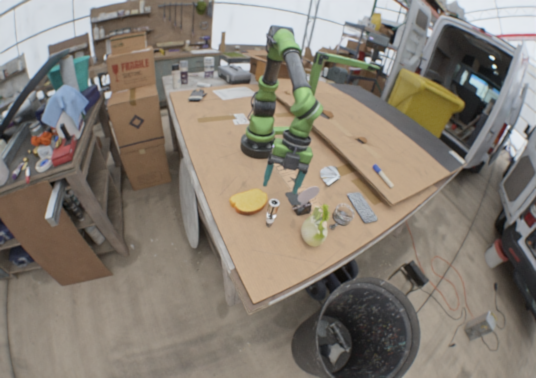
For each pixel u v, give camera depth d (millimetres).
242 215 683
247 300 502
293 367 951
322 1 3685
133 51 1329
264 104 787
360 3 3997
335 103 1469
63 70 793
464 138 2790
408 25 2039
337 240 650
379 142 1104
